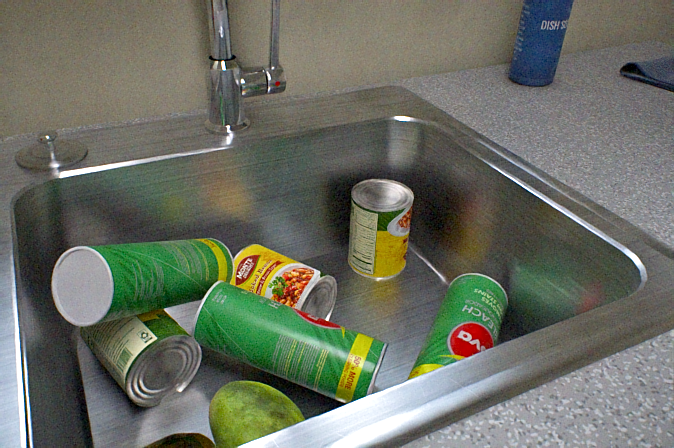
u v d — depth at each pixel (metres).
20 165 0.586
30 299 0.464
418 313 0.679
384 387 0.584
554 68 0.837
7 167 0.588
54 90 0.674
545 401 0.362
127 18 0.671
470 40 0.909
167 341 0.535
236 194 0.679
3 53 0.634
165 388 0.560
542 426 0.346
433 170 0.725
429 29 0.864
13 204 0.535
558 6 0.783
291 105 0.752
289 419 0.486
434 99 0.792
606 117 0.753
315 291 0.613
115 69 0.692
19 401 0.348
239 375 0.592
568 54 0.982
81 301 0.489
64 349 0.571
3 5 0.613
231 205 0.683
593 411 0.357
